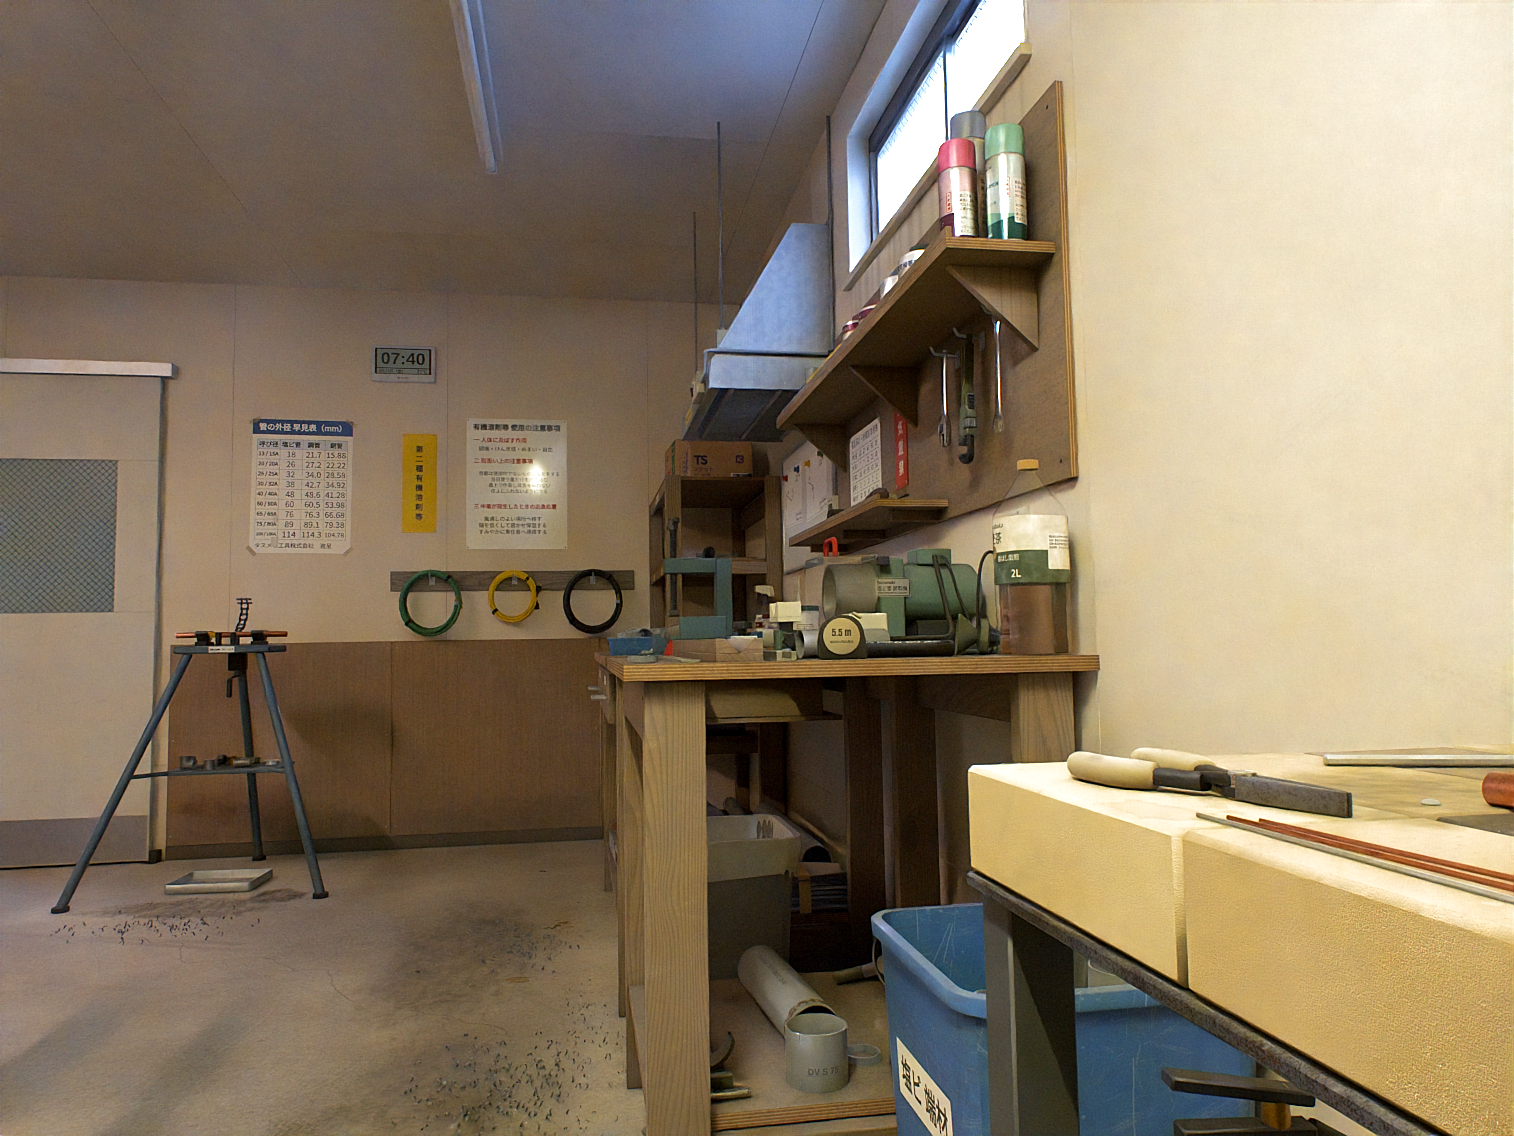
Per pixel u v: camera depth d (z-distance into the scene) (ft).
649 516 15.657
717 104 10.229
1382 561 3.344
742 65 9.545
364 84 9.757
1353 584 3.469
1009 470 6.090
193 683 14.516
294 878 13.047
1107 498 5.072
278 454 14.959
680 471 14.601
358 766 14.806
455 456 15.391
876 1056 5.438
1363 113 3.416
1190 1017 1.333
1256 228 3.955
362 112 10.266
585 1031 7.714
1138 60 4.776
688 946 4.802
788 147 11.144
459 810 14.997
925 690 7.062
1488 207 2.950
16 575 14.166
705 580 15.707
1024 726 5.163
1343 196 3.506
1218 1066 3.723
